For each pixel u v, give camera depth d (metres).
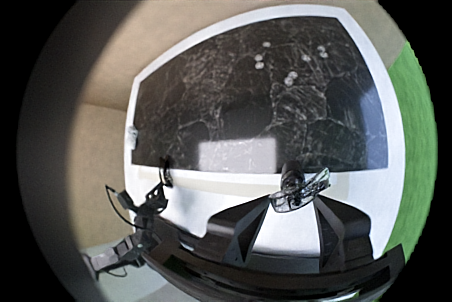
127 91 1.012
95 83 0.682
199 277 0.060
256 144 0.347
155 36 0.483
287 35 0.297
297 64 0.292
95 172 1.100
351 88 0.219
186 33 0.516
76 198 0.779
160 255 0.057
